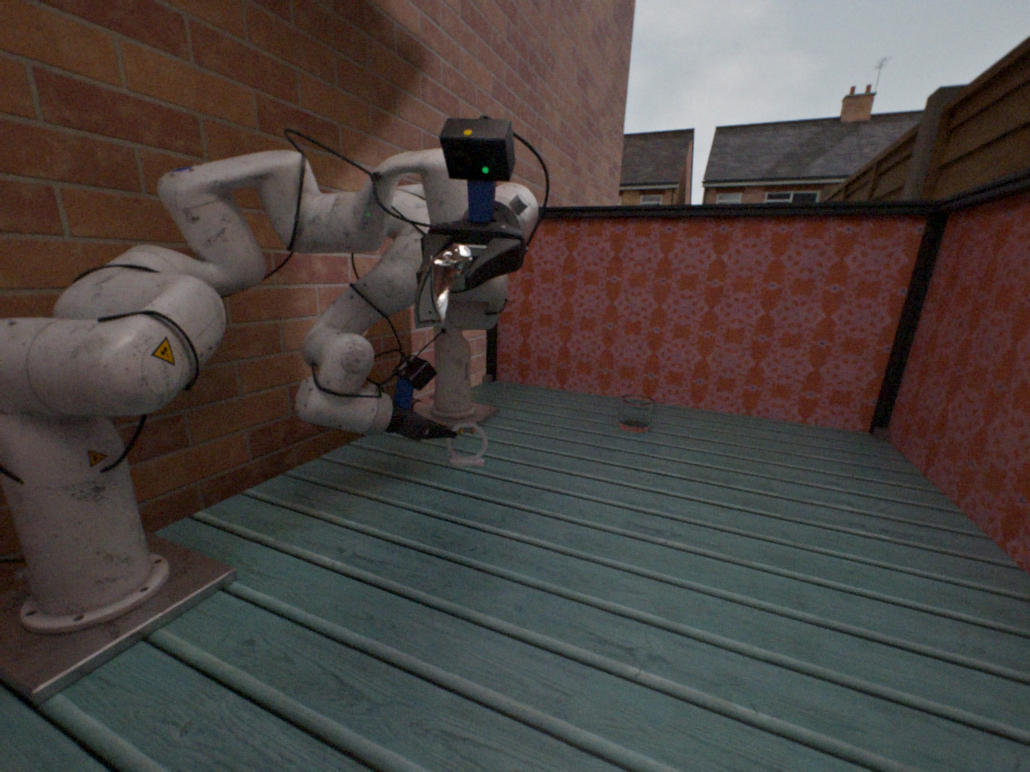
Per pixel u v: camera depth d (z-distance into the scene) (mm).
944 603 573
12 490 428
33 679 408
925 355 1030
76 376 400
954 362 907
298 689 426
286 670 445
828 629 523
